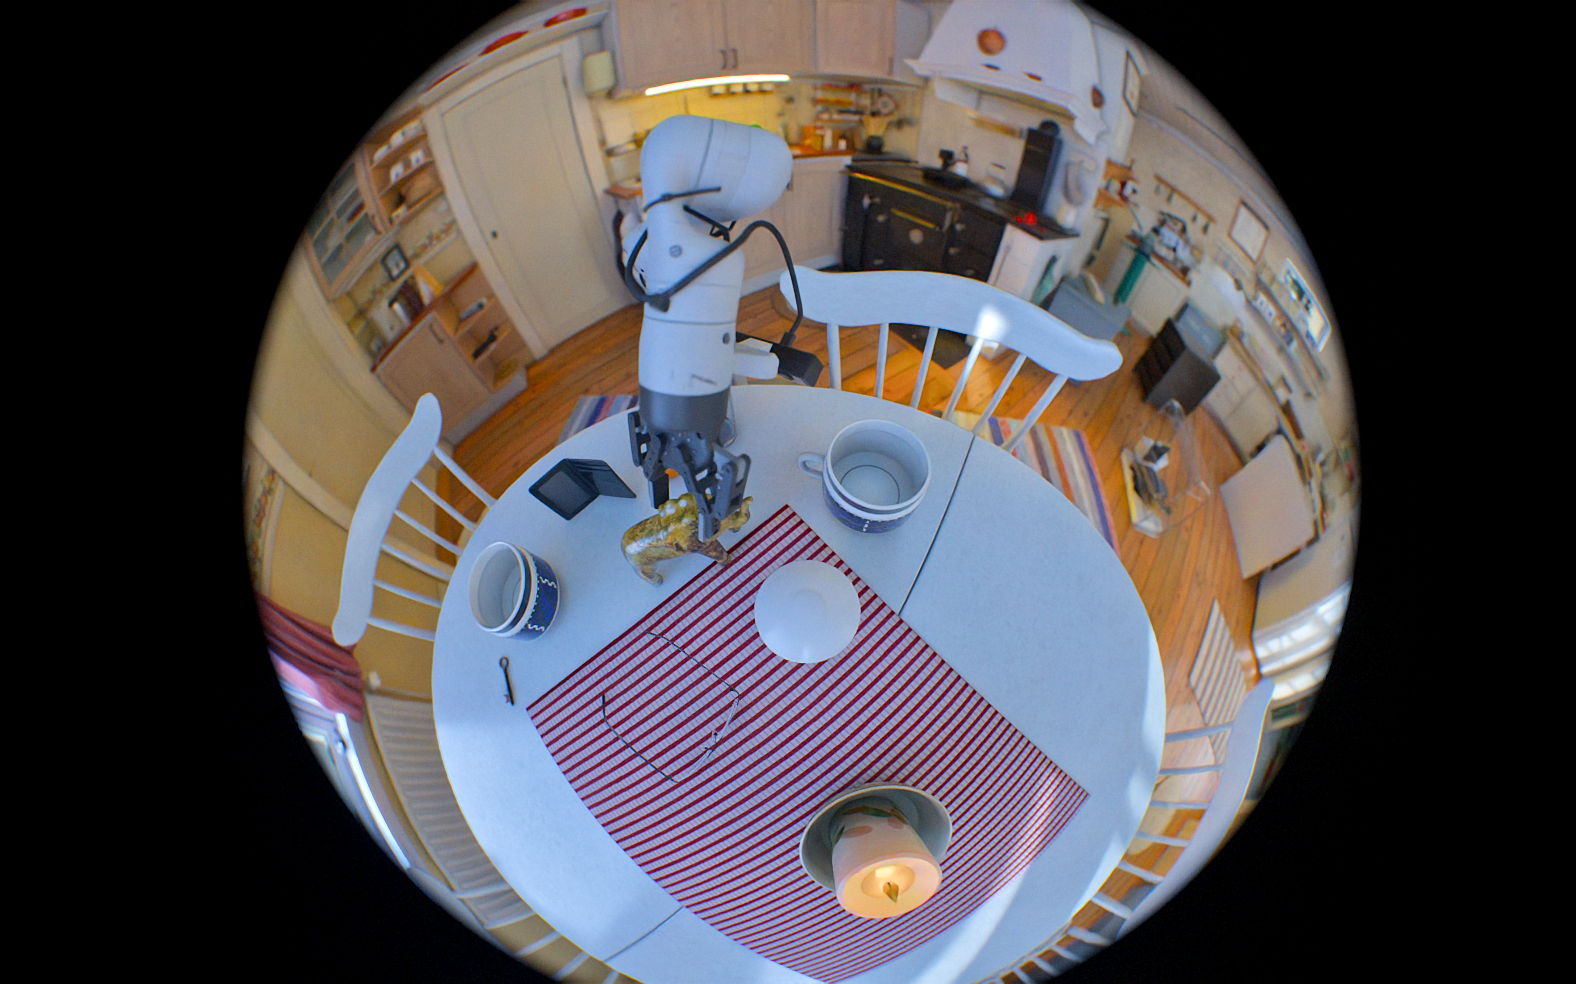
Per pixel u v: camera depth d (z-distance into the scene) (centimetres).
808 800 27.4
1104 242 201.6
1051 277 123.7
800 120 152.0
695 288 18.8
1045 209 124.6
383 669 38.5
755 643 37.0
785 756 30.3
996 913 12.7
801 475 48.0
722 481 26.5
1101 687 30.2
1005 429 144.3
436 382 113.5
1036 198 117.1
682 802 26.7
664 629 37.5
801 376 30.6
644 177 14.1
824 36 74.4
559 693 32.3
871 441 44.5
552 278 152.9
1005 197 131.5
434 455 134.6
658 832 23.9
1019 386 159.8
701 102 111.9
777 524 44.3
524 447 146.6
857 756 30.1
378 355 74.7
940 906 16.2
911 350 171.5
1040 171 101.9
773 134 14.5
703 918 16.0
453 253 91.0
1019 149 106.3
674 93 98.2
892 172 139.2
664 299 18.6
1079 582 38.4
